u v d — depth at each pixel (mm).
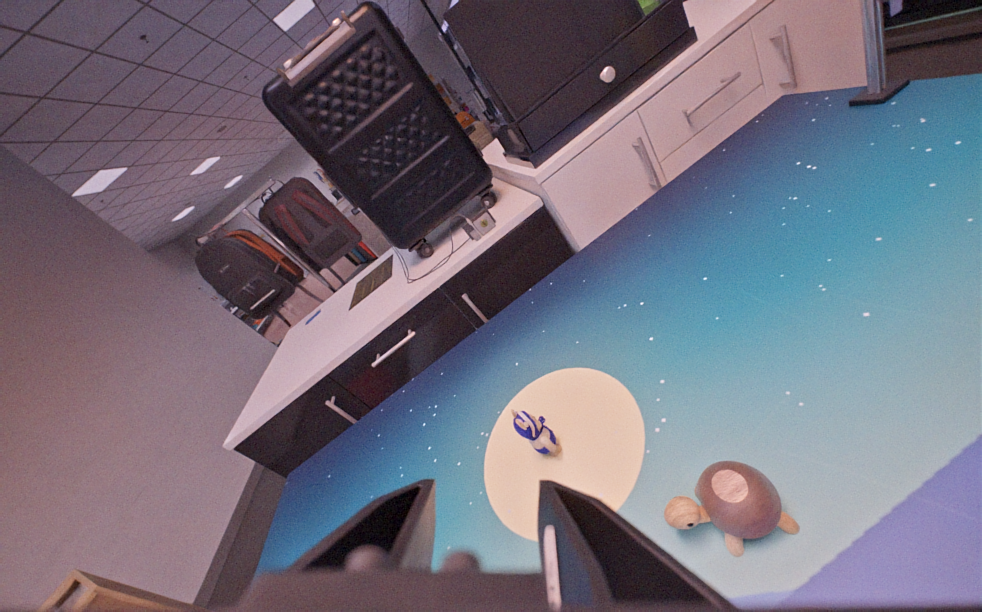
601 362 634
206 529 2335
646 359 583
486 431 678
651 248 778
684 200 833
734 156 841
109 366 2480
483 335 927
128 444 2279
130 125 4294
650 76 956
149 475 2265
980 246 422
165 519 2188
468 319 1174
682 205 823
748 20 928
